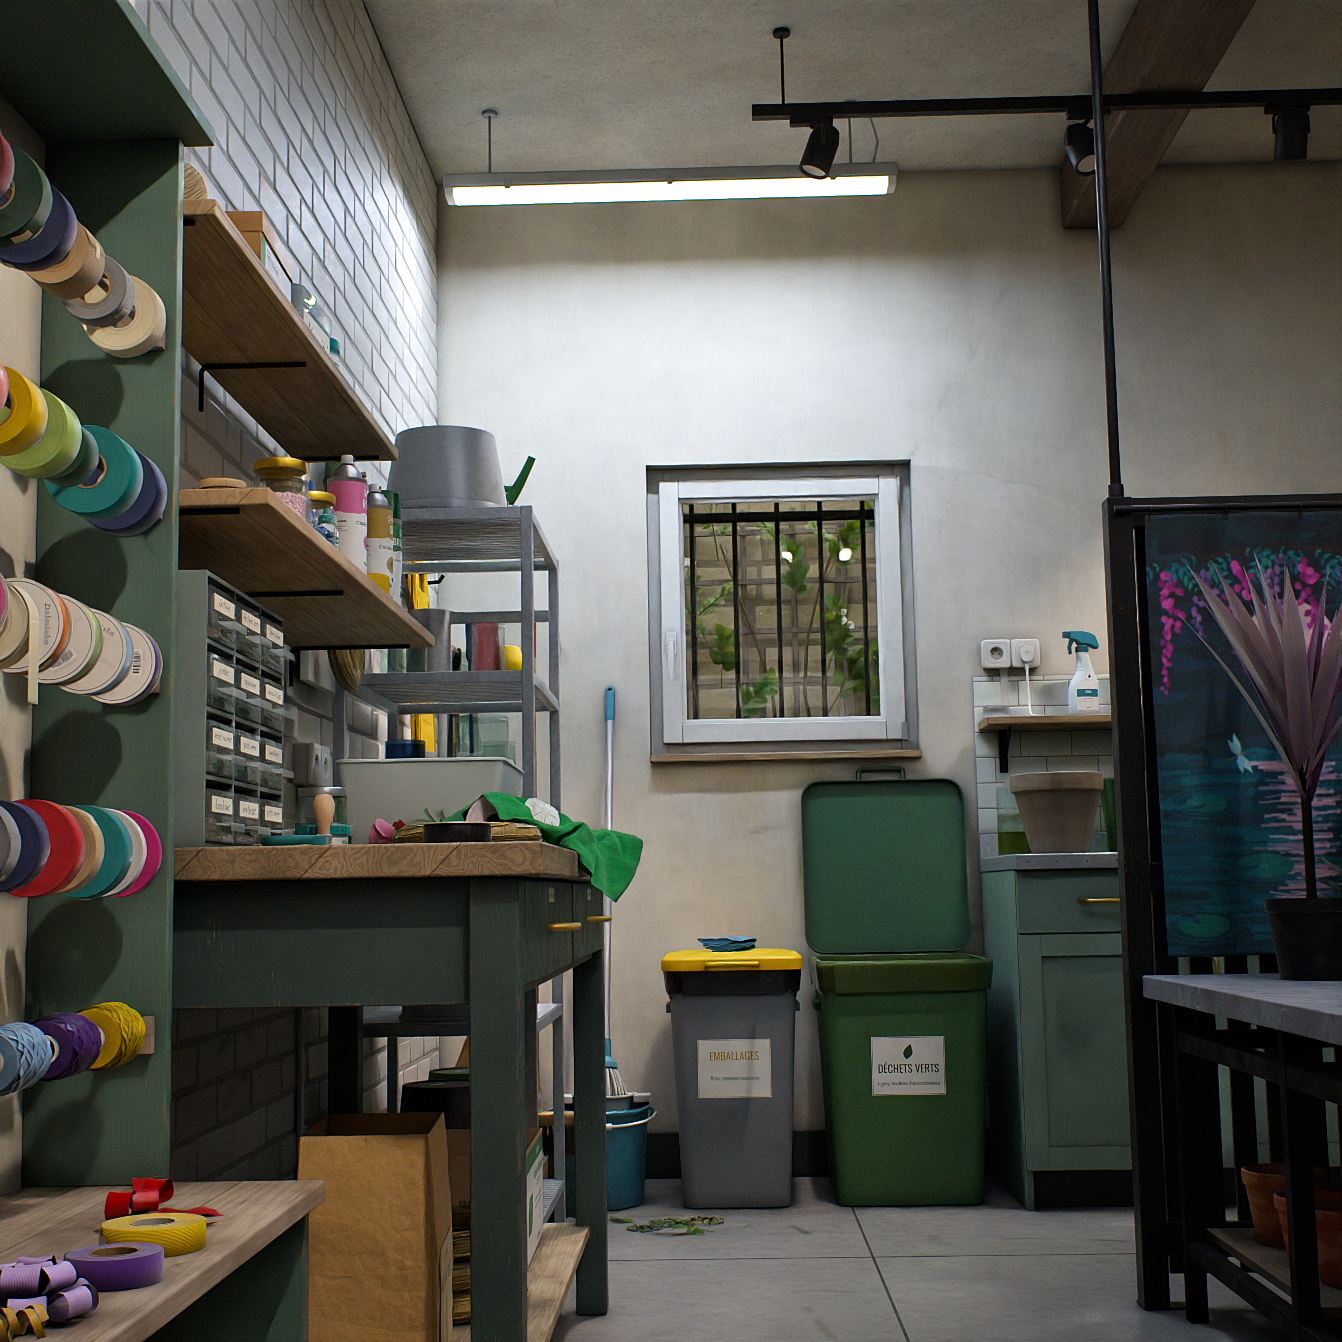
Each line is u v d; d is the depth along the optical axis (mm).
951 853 5388
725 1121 4813
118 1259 1529
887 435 5581
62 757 2143
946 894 5358
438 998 2185
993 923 5171
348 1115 2482
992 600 5514
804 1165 5320
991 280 5630
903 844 5399
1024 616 5506
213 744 2346
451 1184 3221
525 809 2804
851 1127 4804
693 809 5463
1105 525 3781
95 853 1864
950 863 5381
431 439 4036
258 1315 2063
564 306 5655
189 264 2468
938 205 5662
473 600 5554
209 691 2298
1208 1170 3641
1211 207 5639
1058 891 4761
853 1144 4801
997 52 4877
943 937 5327
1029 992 4733
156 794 2135
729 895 5431
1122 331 5600
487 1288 2130
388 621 3213
